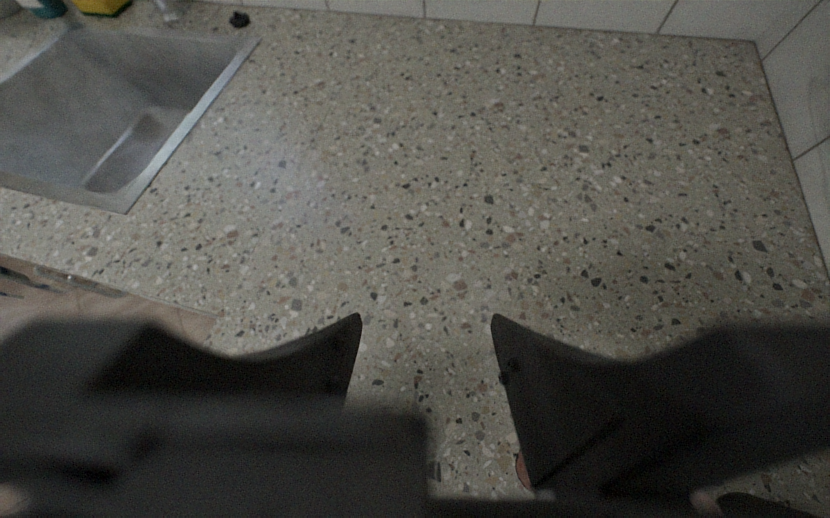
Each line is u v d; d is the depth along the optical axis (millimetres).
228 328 324
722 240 327
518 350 111
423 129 430
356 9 565
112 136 728
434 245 349
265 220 381
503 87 455
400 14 553
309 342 95
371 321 316
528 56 482
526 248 339
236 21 572
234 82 508
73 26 623
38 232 399
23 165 598
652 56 462
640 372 52
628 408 55
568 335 296
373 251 351
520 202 366
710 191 354
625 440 56
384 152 416
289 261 354
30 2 617
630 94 430
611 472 61
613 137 399
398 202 379
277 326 321
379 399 284
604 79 447
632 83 440
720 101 413
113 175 693
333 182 400
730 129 391
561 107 429
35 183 435
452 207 370
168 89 716
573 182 373
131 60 661
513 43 500
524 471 236
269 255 359
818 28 365
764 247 320
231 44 556
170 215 396
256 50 544
